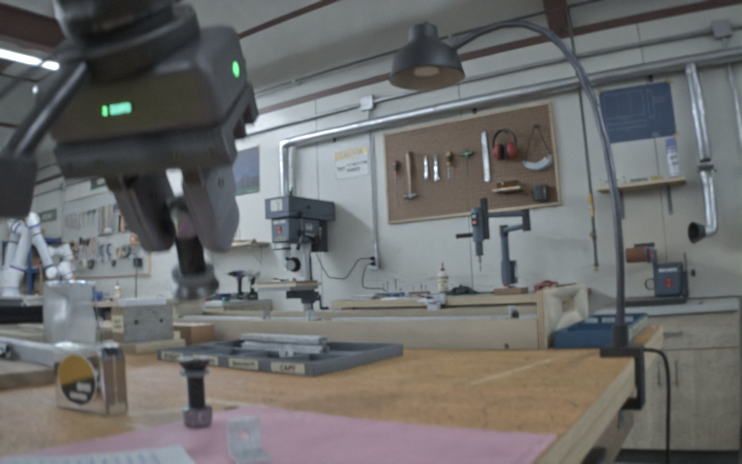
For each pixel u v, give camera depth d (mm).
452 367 726
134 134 258
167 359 880
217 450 384
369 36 4298
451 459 347
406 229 4014
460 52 3863
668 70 3001
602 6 3320
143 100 244
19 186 190
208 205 285
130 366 819
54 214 6900
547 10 3446
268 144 4800
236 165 4998
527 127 3538
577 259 3339
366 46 4308
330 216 4289
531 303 2898
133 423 463
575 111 3393
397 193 4042
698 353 2459
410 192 3940
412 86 943
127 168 268
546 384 566
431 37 871
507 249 3374
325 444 397
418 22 4063
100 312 5152
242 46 5080
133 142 259
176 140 256
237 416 492
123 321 989
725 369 2380
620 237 711
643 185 2995
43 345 729
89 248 6294
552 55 3490
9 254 5662
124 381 513
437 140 3891
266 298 4706
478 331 884
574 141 3389
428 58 836
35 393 582
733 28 2841
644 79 3160
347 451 377
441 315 1232
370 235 4176
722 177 2888
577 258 3340
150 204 302
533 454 341
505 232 3368
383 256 4104
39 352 702
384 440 401
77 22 225
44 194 7114
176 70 236
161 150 260
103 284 6124
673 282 2744
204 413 446
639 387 666
